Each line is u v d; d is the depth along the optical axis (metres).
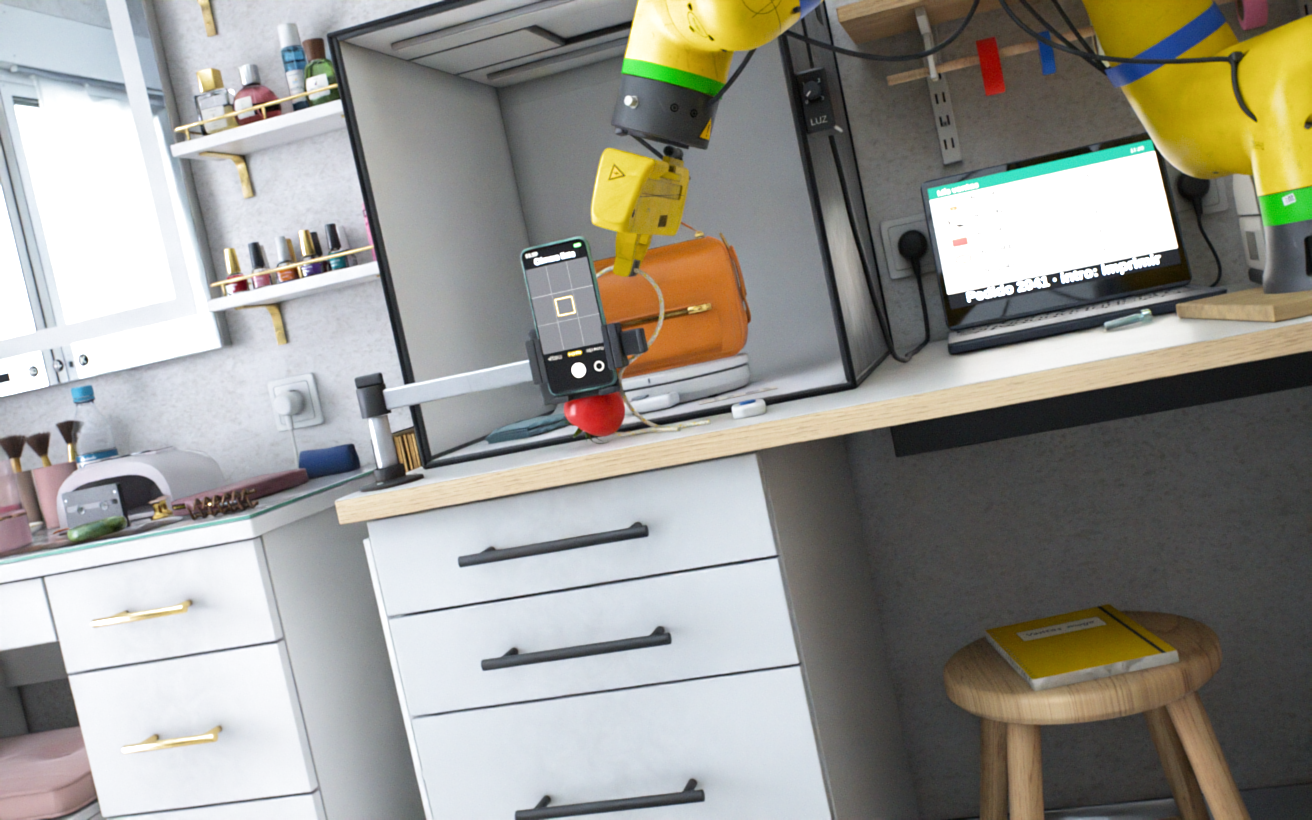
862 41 1.854
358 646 1.876
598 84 1.933
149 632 1.734
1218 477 1.835
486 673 1.395
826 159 1.541
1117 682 1.323
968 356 1.513
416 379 1.531
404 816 1.911
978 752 1.958
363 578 1.924
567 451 1.380
